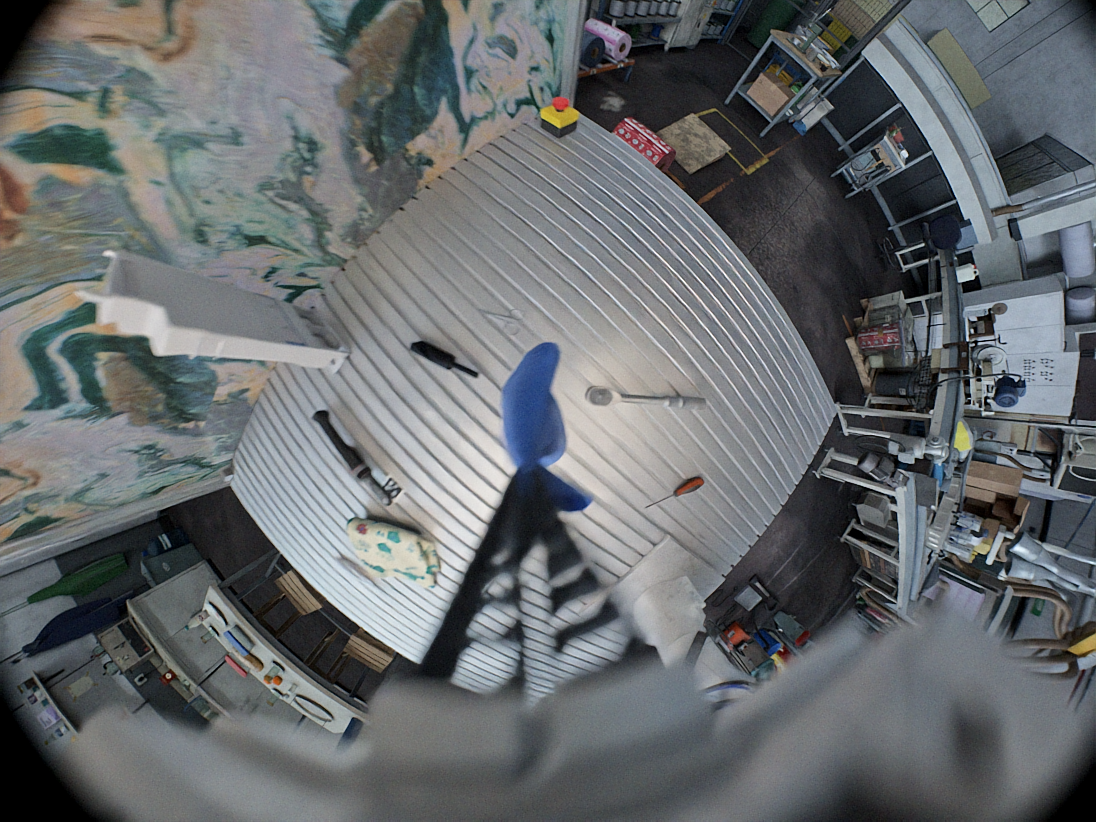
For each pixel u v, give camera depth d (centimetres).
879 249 184.4
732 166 148.5
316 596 75.1
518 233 42.3
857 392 170.0
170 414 15.4
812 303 158.4
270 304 24.4
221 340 13.8
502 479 42.6
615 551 45.4
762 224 151.3
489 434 42.8
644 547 46.1
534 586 43.5
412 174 34.6
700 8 87.2
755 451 49.2
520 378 19.9
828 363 161.6
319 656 81.0
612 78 135.1
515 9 15.9
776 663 142.7
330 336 36.3
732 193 147.7
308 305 36.0
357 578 37.3
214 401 24.0
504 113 35.9
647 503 46.0
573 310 43.7
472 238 41.3
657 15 92.6
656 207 45.6
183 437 18.8
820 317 160.0
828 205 167.1
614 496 45.1
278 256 23.9
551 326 43.3
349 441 38.7
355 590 38.1
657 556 45.0
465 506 42.5
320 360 31.8
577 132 43.8
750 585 155.7
